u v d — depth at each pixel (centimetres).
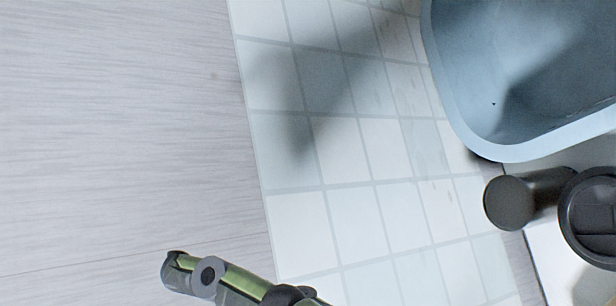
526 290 60.9
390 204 50.7
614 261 42.8
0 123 30.7
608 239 43.7
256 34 47.1
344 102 51.7
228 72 43.4
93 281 30.9
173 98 39.0
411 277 48.9
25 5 34.2
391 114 56.1
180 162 37.5
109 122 35.1
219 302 18.8
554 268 58.2
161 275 20.4
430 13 58.1
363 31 58.2
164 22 41.0
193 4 43.6
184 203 36.6
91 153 33.6
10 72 32.1
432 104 62.1
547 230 58.9
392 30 62.1
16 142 30.9
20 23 33.6
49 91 33.2
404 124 57.0
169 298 33.5
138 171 35.2
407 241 50.4
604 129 43.0
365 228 47.3
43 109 32.6
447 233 54.9
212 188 38.4
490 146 51.9
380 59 58.4
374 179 50.5
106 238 32.3
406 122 57.3
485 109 57.1
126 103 36.4
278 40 48.7
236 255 37.8
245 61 45.0
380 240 48.0
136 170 35.1
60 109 33.3
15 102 31.7
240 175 40.5
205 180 38.3
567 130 45.5
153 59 39.1
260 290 18.2
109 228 32.6
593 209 45.3
